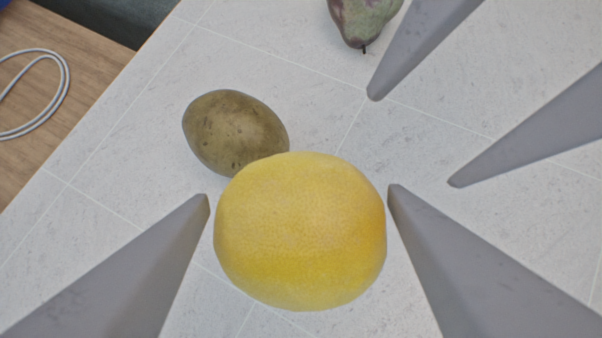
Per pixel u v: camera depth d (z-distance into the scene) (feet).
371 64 1.058
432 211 0.311
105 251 0.912
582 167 0.870
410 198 0.341
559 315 0.185
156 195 0.960
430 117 0.968
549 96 0.956
